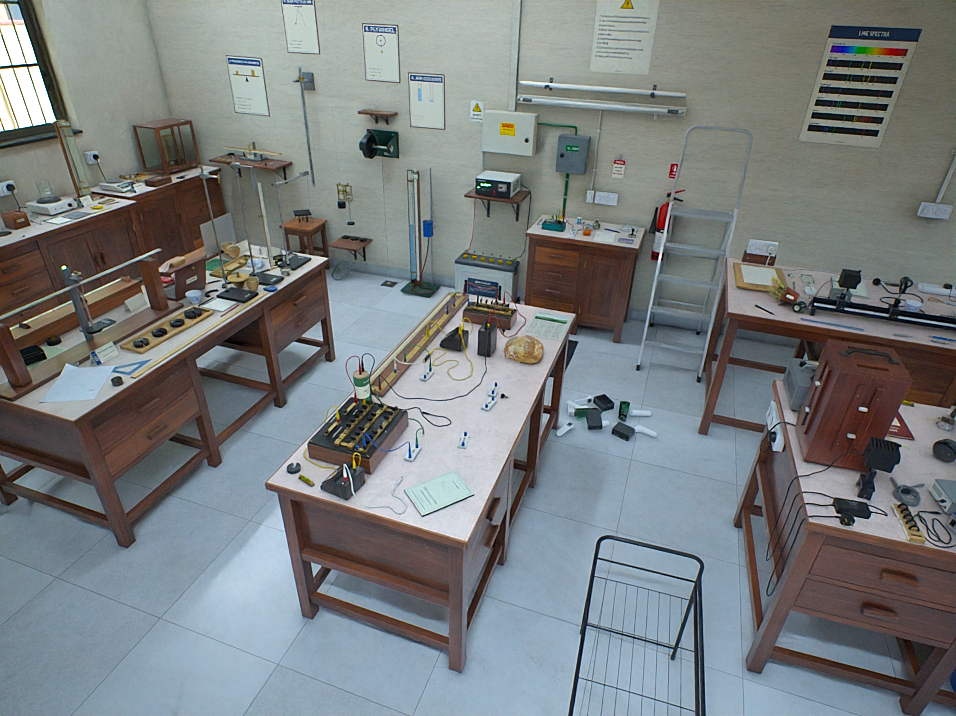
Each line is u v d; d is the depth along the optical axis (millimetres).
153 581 2729
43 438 2720
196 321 3195
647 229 4732
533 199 4924
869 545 1989
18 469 3126
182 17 5183
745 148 4229
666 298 4954
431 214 5169
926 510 2041
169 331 3102
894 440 2370
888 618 2077
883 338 3117
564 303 4761
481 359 2964
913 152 3916
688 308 4933
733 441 3734
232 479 3313
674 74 4155
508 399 2674
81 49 4784
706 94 4149
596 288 4613
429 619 2603
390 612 2627
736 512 3113
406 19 4572
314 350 4537
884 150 3963
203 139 5722
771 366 4253
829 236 4322
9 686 2303
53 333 3001
